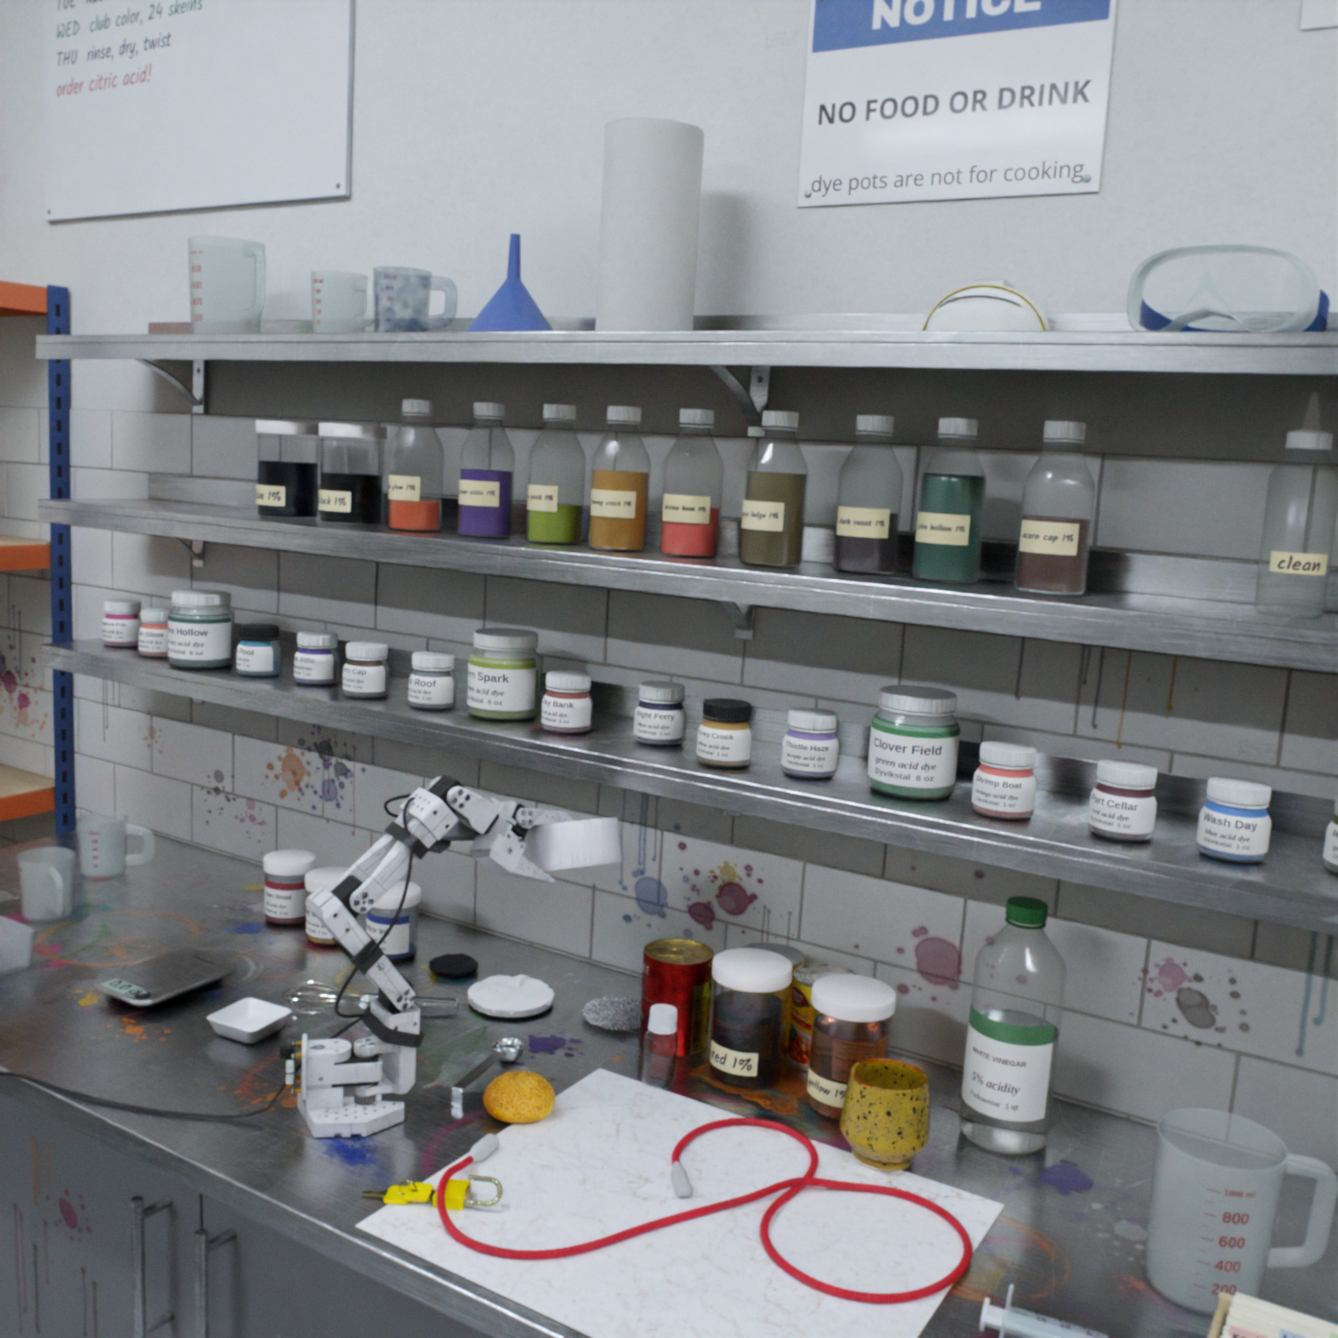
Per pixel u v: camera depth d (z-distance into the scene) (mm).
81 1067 1375
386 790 1911
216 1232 1266
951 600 1231
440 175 1750
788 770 1407
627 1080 1417
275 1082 1369
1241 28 1235
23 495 2296
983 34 1358
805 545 1518
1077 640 1174
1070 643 1377
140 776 2206
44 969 1619
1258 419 1264
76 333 2183
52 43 2125
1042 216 1350
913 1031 1516
